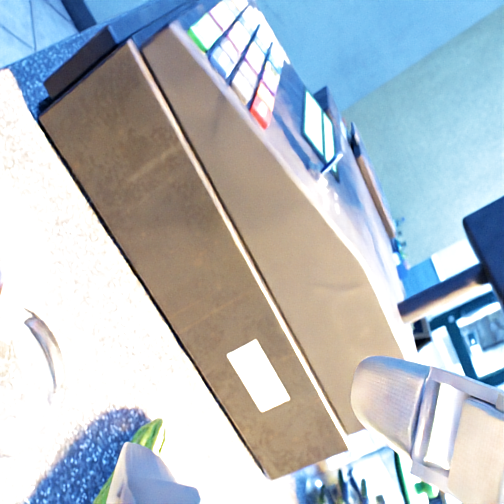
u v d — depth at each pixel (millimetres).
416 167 4141
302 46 2197
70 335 364
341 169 557
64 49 492
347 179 554
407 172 4166
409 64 2176
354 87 2244
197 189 417
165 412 435
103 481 344
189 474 435
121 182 423
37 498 294
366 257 444
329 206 438
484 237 517
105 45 390
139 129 401
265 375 492
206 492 448
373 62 2190
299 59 2221
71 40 510
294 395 498
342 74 2227
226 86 390
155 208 429
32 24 1971
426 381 138
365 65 2199
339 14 2126
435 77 3833
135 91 388
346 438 519
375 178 754
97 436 353
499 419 107
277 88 523
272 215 424
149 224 436
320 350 478
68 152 417
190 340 485
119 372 398
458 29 2096
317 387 493
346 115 4029
